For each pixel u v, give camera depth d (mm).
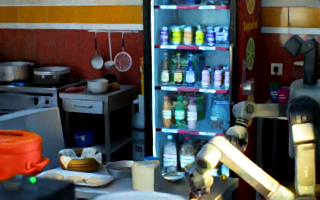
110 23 5947
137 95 5964
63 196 1319
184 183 3247
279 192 2751
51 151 5391
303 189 2740
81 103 5488
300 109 2729
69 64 6160
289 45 2934
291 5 5363
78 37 6081
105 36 5984
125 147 6087
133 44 5900
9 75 5867
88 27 6030
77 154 3587
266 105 3451
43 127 5336
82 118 6122
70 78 5549
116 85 5625
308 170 2736
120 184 3239
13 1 6278
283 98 5129
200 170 2797
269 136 5594
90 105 5461
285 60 5445
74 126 6165
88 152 3568
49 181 1353
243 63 4999
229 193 3194
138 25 5854
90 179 3250
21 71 5897
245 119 3321
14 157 3412
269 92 5535
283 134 5549
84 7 6012
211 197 3036
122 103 5693
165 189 3158
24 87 5662
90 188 3179
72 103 5518
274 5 5413
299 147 2735
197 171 2817
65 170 3395
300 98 2833
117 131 5996
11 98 5725
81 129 5690
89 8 5996
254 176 2757
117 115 6065
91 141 5628
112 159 6155
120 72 5987
